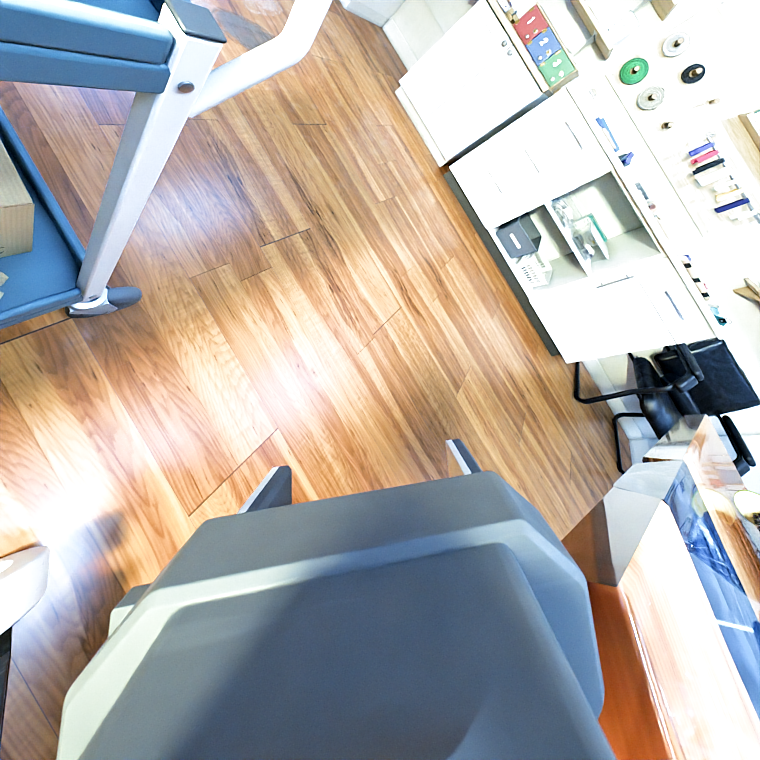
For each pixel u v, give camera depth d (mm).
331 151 1299
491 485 93
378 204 1377
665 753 107
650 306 1605
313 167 1176
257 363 736
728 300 1898
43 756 374
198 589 68
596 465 1816
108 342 570
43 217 465
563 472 1517
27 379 486
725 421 1913
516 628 57
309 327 874
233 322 737
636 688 115
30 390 484
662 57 1719
